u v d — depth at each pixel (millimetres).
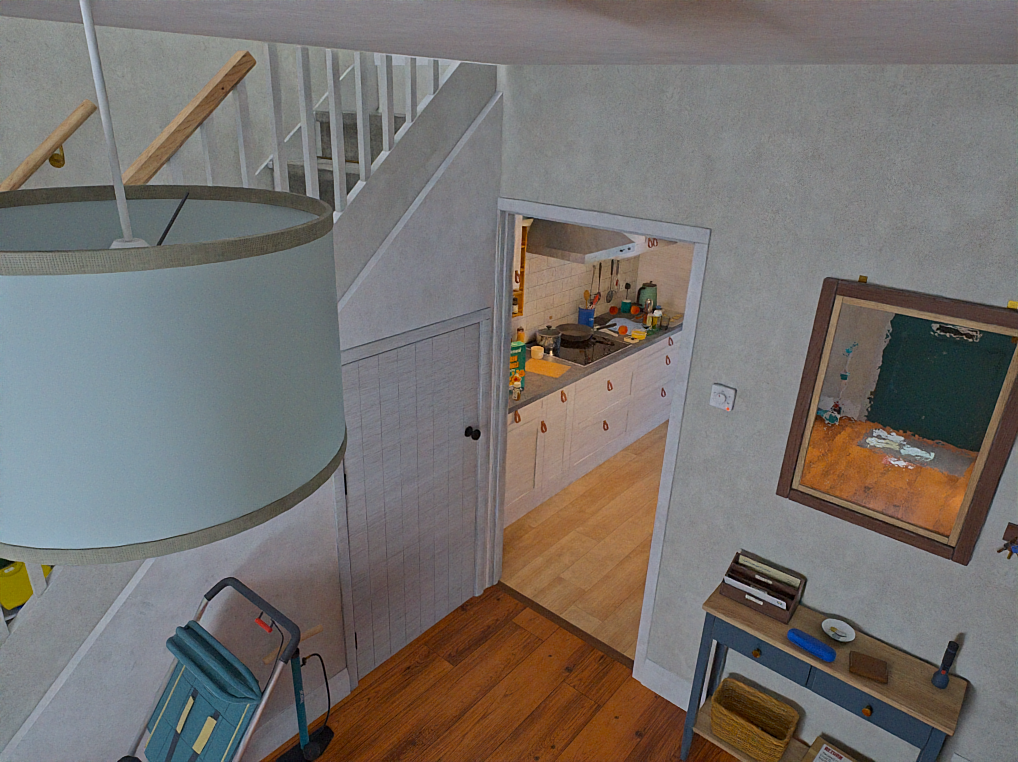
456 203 2679
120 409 379
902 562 2199
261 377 425
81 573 1968
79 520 398
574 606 3554
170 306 372
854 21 1015
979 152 1776
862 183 1972
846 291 2046
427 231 2600
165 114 2504
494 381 3195
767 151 2118
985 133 1757
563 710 2944
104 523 402
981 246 1829
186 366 388
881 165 1928
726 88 2146
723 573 2661
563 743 2792
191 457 408
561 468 4409
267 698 1899
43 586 1902
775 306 2236
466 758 2713
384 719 2868
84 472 387
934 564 2136
